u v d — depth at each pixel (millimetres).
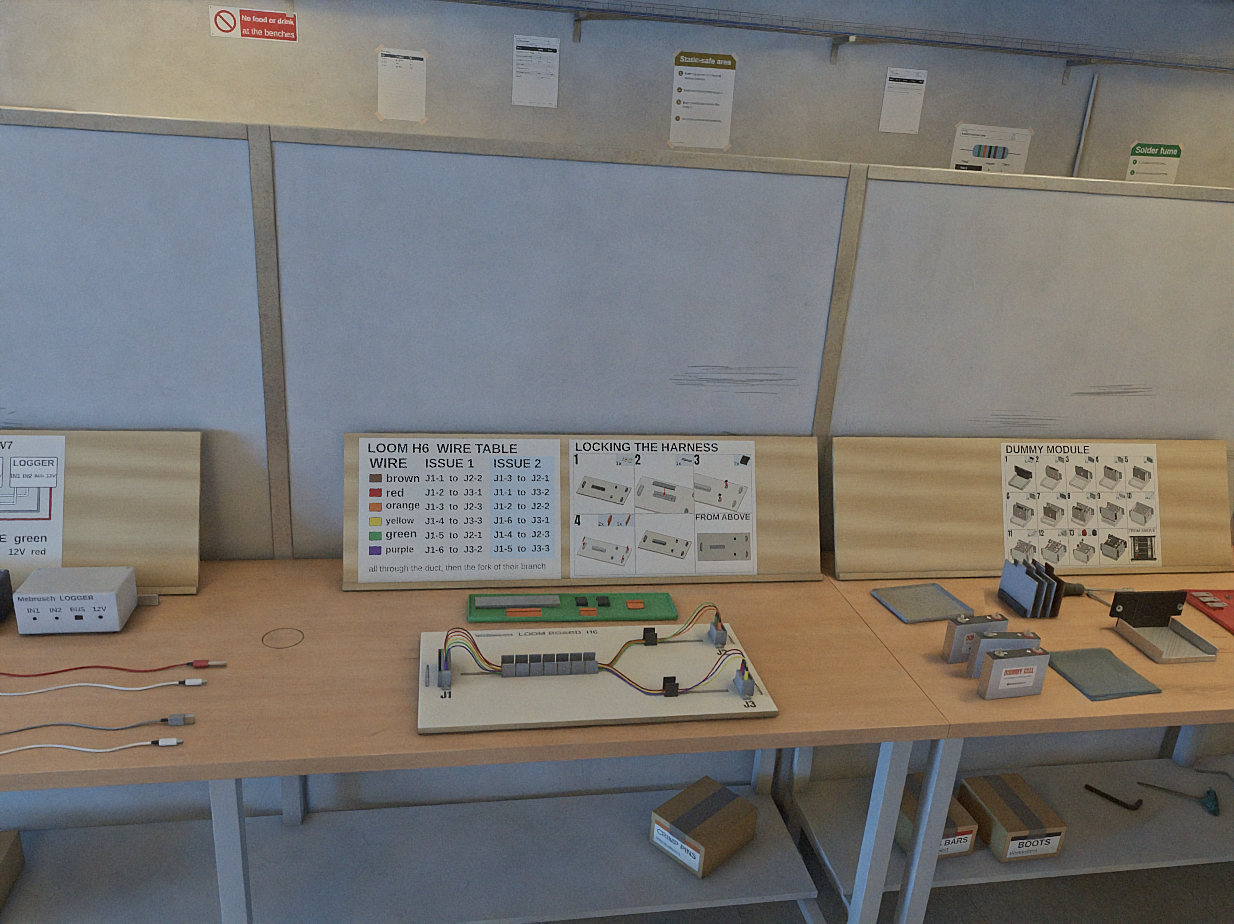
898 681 1756
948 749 1724
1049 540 2255
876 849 1777
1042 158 4929
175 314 1863
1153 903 2447
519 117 4414
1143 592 1984
